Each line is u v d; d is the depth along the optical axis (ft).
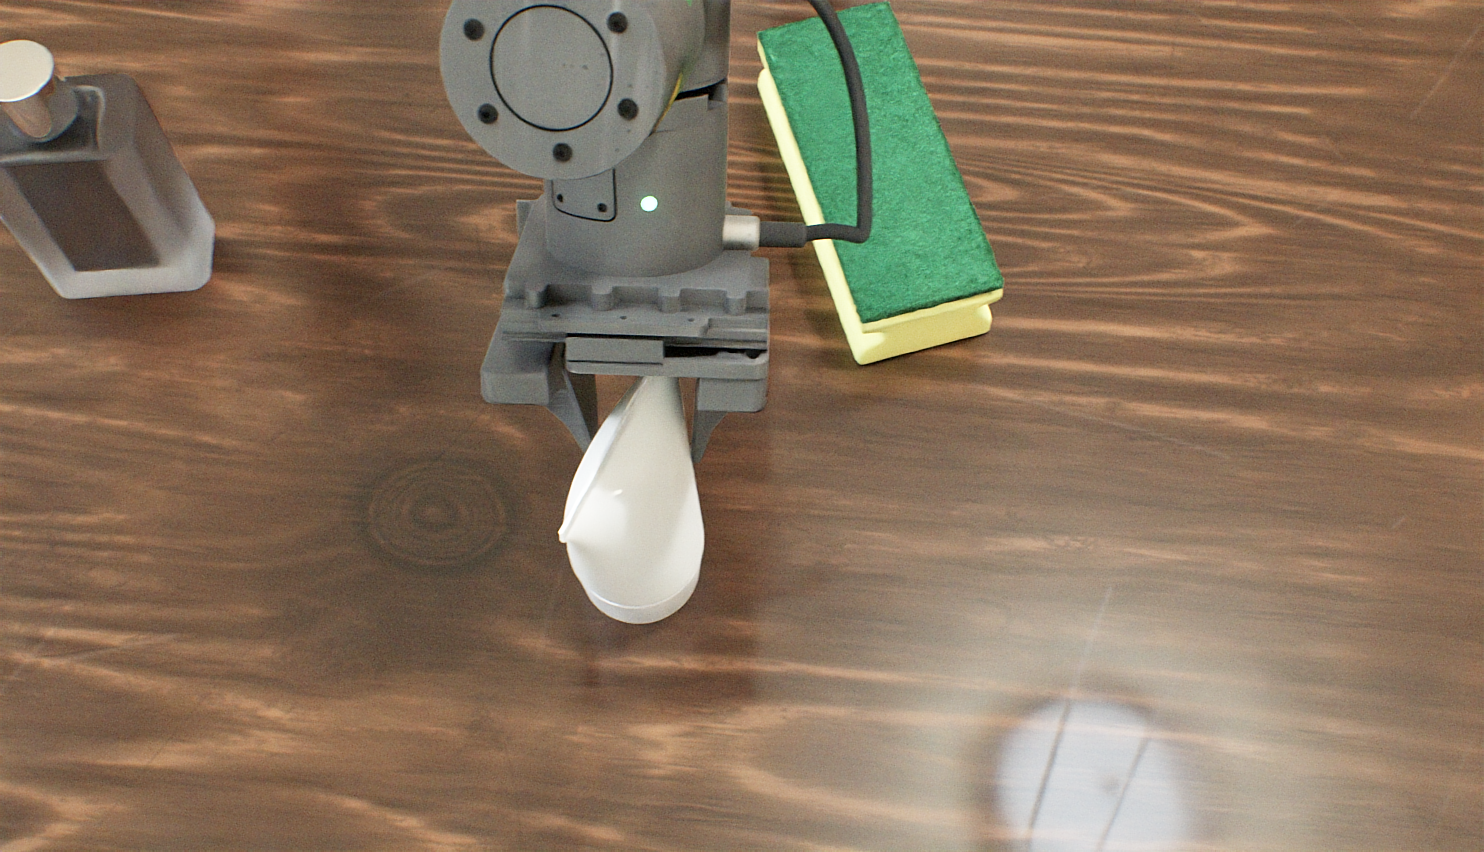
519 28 1.252
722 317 1.537
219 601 2.052
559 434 2.158
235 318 2.232
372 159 2.349
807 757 1.970
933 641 2.035
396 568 2.073
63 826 1.928
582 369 1.538
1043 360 2.212
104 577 2.065
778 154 2.358
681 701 1.999
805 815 1.939
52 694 1.998
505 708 1.994
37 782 1.950
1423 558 2.088
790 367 2.204
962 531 2.101
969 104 2.399
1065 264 2.279
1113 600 2.061
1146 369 2.206
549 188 1.581
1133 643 2.036
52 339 2.216
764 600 2.058
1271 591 2.067
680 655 2.025
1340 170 2.352
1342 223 2.312
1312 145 2.371
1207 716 1.995
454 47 1.268
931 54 2.439
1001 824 1.936
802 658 2.024
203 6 2.470
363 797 1.945
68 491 2.117
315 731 1.980
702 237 1.586
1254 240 2.298
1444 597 2.065
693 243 1.580
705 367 1.535
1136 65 2.433
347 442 2.151
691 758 1.968
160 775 1.955
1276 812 1.944
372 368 2.200
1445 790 1.957
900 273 2.114
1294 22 2.470
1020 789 1.954
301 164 2.345
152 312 2.236
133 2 2.473
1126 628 2.044
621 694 2.003
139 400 2.176
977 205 2.321
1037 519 2.109
